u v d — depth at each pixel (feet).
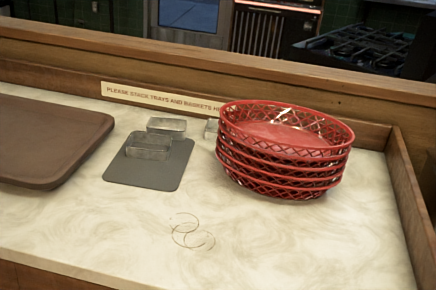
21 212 2.367
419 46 5.894
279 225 2.450
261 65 3.209
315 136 2.796
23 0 15.727
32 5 15.739
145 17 14.906
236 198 2.636
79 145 2.914
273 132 2.796
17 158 2.720
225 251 2.236
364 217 2.577
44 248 2.151
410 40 7.747
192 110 3.496
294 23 11.898
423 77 6.093
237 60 3.263
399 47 7.235
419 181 3.128
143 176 2.739
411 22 12.949
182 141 3.162
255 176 2.609
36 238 2.206
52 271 2.139
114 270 2.065
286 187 2.540
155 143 3.094
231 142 2.647
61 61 3.652
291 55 7.291
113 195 2.562
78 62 3.616
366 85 3.054
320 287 2.079
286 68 3.197
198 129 3.363
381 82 3.105
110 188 2.619
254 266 2.162
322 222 2.504
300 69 3.204
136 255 2.161
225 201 2.601
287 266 2.180
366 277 2.159
